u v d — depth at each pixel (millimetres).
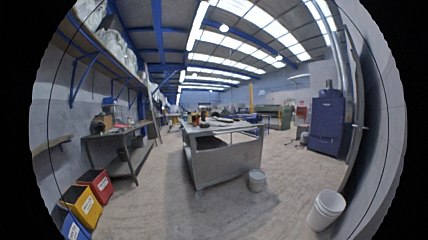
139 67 2937
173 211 853
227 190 1233
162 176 1488
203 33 4842
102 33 499
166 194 1100
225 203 1009
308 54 5445
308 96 5093
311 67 2194
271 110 5677
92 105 916
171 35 2033
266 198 1011
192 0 1036
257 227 657
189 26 1809
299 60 6830
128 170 1154
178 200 1026
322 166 1355
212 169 1086
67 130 409
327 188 829
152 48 2412
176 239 539
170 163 1959
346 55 2661
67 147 385
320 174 1164
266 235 554
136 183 1128
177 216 796
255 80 14309
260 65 9505
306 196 860
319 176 1128
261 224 681
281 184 1207
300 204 780
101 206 556
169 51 2722
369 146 289
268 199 989
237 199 1060
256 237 556
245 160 1297
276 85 11074
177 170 1715
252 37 4914
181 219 766
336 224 305
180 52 2872
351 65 867
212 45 6285
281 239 472
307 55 5613
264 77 12598
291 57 6715
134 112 2862
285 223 619
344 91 1302
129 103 2402
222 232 646
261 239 526
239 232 633
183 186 1298
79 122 637
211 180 1105
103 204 595
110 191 783
